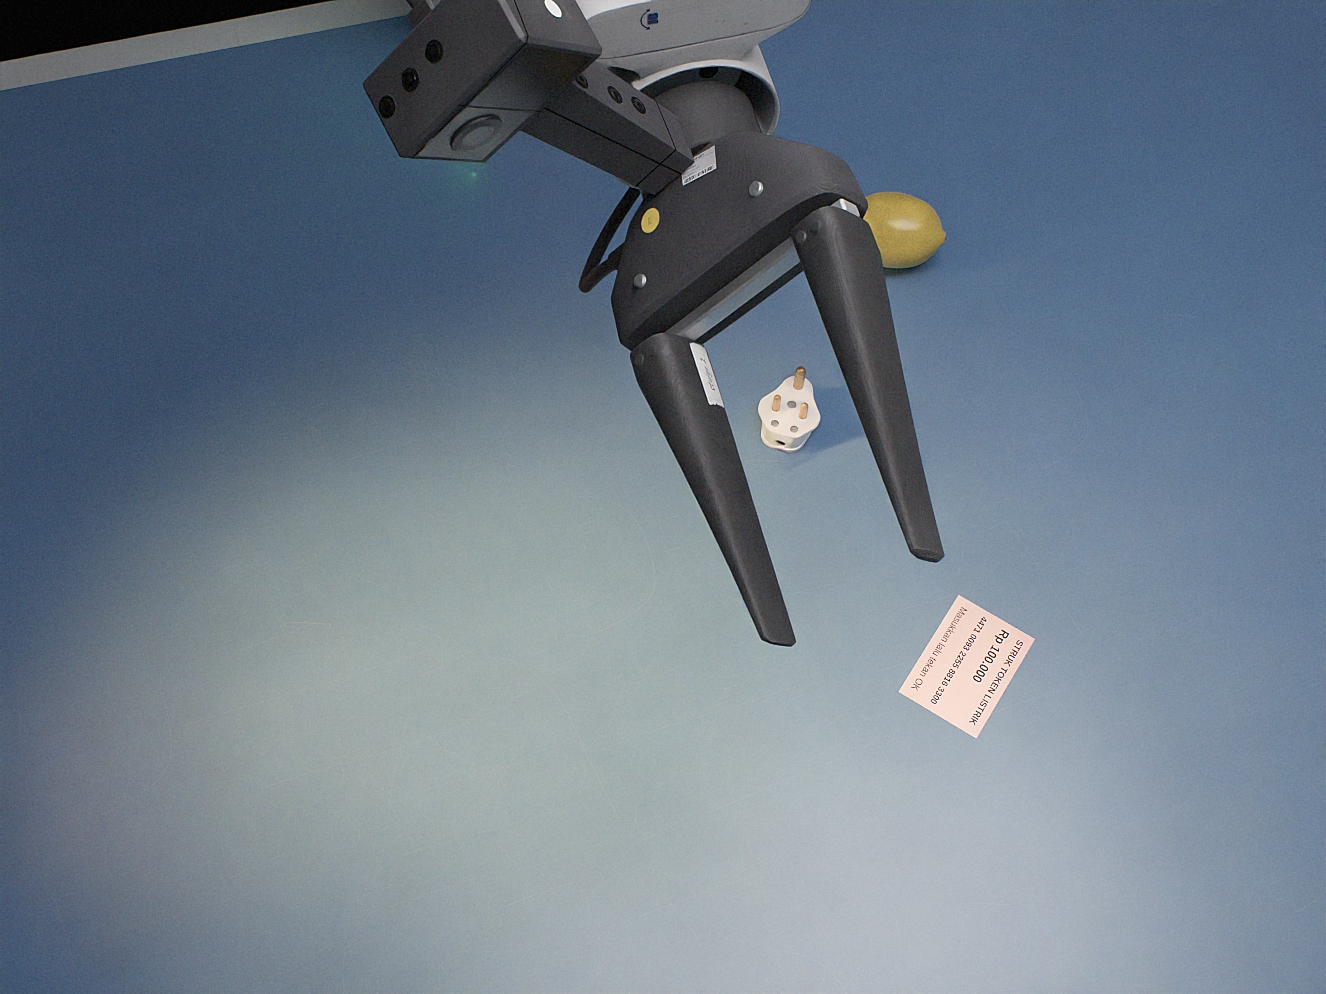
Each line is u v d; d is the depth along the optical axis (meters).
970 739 1.004
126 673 1.014
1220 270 1.168
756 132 0.603
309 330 1.131
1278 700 1.019
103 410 1.099
